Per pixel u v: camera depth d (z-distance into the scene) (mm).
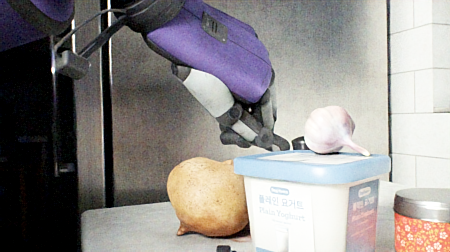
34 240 3283
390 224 498
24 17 387
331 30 892
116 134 717
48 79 4106
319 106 882
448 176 846
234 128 533
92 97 701
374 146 942
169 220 541
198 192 419
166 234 476
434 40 877
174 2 442
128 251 418
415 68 919
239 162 369
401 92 960
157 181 746
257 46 541
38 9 393
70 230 3557
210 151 785
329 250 325
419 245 367
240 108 524
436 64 880
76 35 691
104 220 549
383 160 354
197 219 423
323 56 885
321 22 882
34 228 3649
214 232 433
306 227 331
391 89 990
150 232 486
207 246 429
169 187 446
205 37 477
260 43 550
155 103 743
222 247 265
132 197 729
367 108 933
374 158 353
